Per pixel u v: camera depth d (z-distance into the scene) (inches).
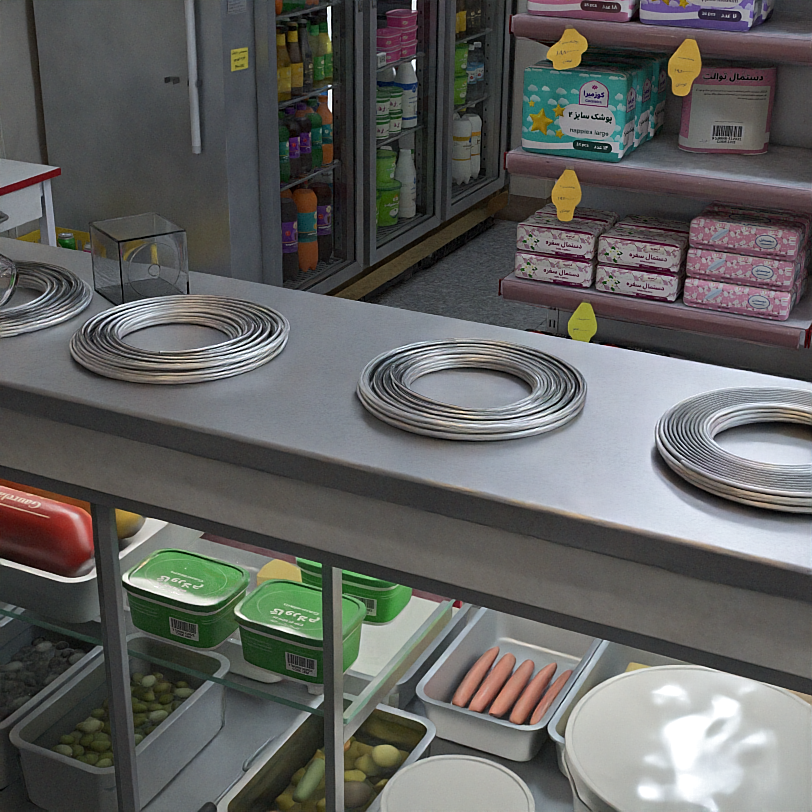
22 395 49.90
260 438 45.96
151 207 167.72
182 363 49.93
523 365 50.47
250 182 165.77
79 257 63.17
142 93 162.23
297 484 46.32
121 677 54.47
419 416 45.96
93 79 164.63
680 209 138.45
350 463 44.48
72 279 58.25
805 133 130.36
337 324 55.70
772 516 41.40
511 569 43.70
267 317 54.77
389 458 44.69
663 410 48.35
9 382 50.08
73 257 63.16
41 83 168.30
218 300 56.43
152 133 163.67
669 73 116.24
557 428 46.91
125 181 168.04
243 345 52.05
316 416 47.60
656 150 129.15
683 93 116.68
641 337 145.38
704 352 142.86
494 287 210.83
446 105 207.92
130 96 163.14
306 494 46.31
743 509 41.79
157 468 48.90
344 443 45.67
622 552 41.10
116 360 50.19
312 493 46.18
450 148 211.28
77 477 50.85
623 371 51.54
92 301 57.86
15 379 50.26
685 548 40.11
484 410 46.68
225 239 164.56
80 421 49.08
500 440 46.01
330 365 51.77
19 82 167.93
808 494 41.15
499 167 230.97
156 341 53.81
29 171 147.52
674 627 41.80
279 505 47.01
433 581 45.51
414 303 203.97
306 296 58.69
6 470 52.70
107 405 48.34
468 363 51.54
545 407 47.04
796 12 126.31
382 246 196.90
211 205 163.66
